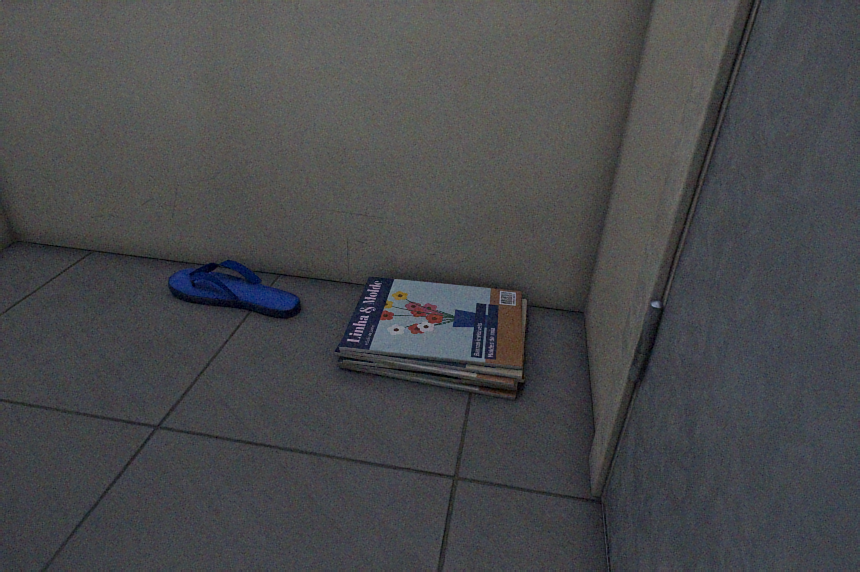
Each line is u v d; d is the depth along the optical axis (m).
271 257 1.049
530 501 0.654
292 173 0.947
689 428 0.401
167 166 0.985
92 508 0.630
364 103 0.861
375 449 0.712
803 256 0.275
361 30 0.805
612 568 0.571
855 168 0.241
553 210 0.898
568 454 0.715
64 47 0.901
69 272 1.048
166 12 0.842
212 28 0.842
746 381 0.320
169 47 0.870
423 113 0.853
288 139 0.916
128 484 0.656
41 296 0.978
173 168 0.985
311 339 0.899
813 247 0.267
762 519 0.283
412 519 0.629
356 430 0.738
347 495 0.653
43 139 1.001
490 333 0.848
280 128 0.908
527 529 0.623
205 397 0.781
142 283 1.023
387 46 0.810
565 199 0.885
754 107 0.357
